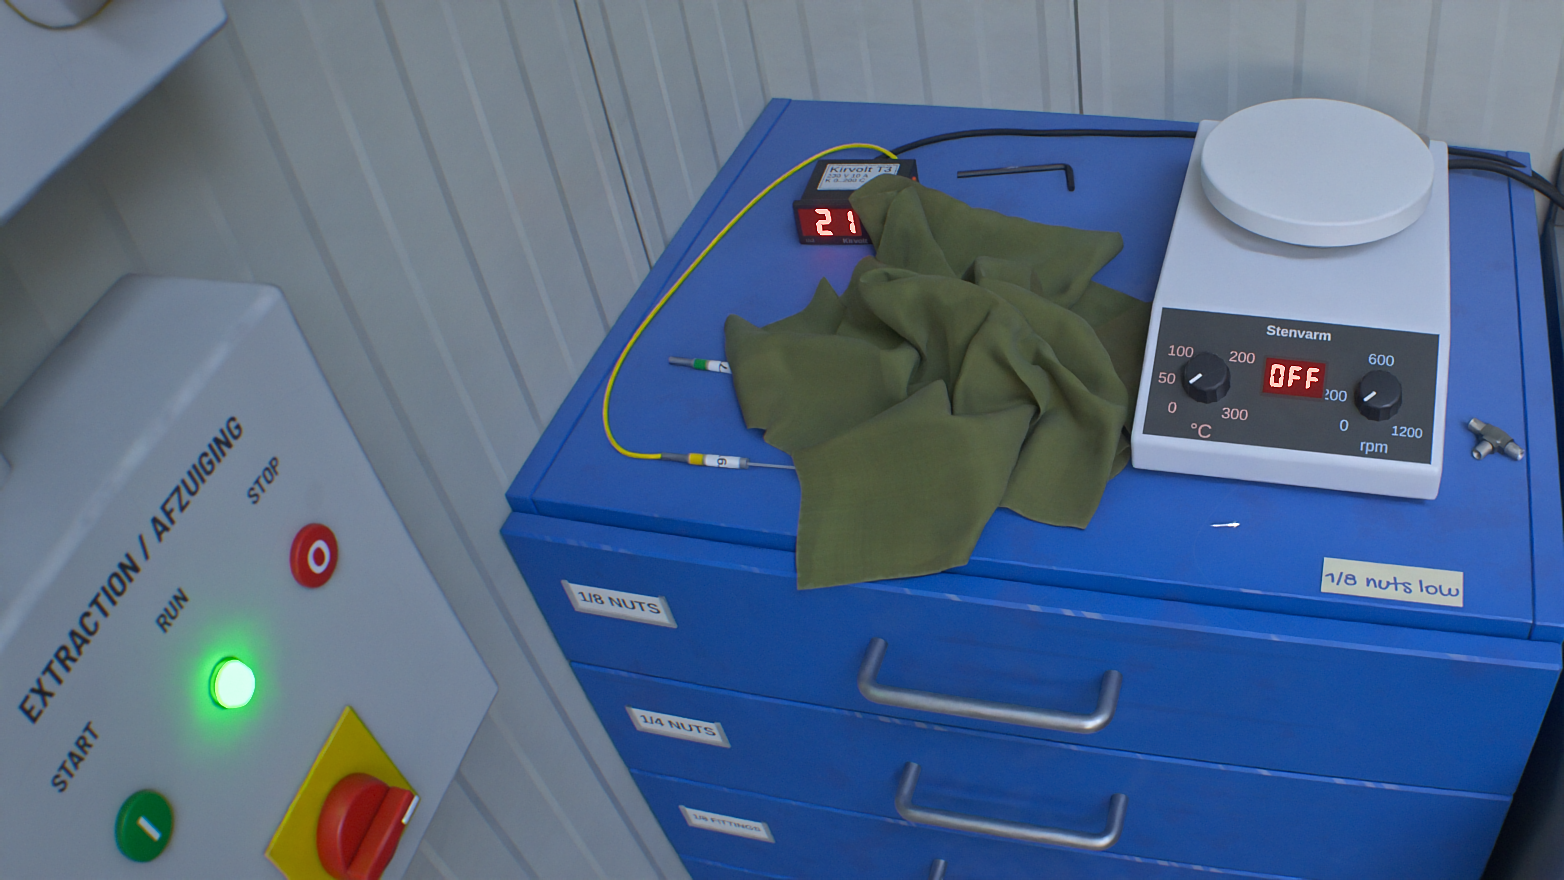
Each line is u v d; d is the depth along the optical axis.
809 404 0.751
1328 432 0.684
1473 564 0.667
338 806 0.449
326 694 0.455
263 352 0.408
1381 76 0.919
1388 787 0.730
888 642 0.710
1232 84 0.945
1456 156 0.934
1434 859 0.778
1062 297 0.797
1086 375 0.741
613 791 0.869
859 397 0.742
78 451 0.354
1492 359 0.778
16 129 0.303
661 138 0.851
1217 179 0.746
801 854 0.920
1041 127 0.968
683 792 0.888
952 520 0.686
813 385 0.750
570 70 0.729
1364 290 0.726
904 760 0.796
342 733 0.462
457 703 0.544
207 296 0.409
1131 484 0.711
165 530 0.367
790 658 0.739
